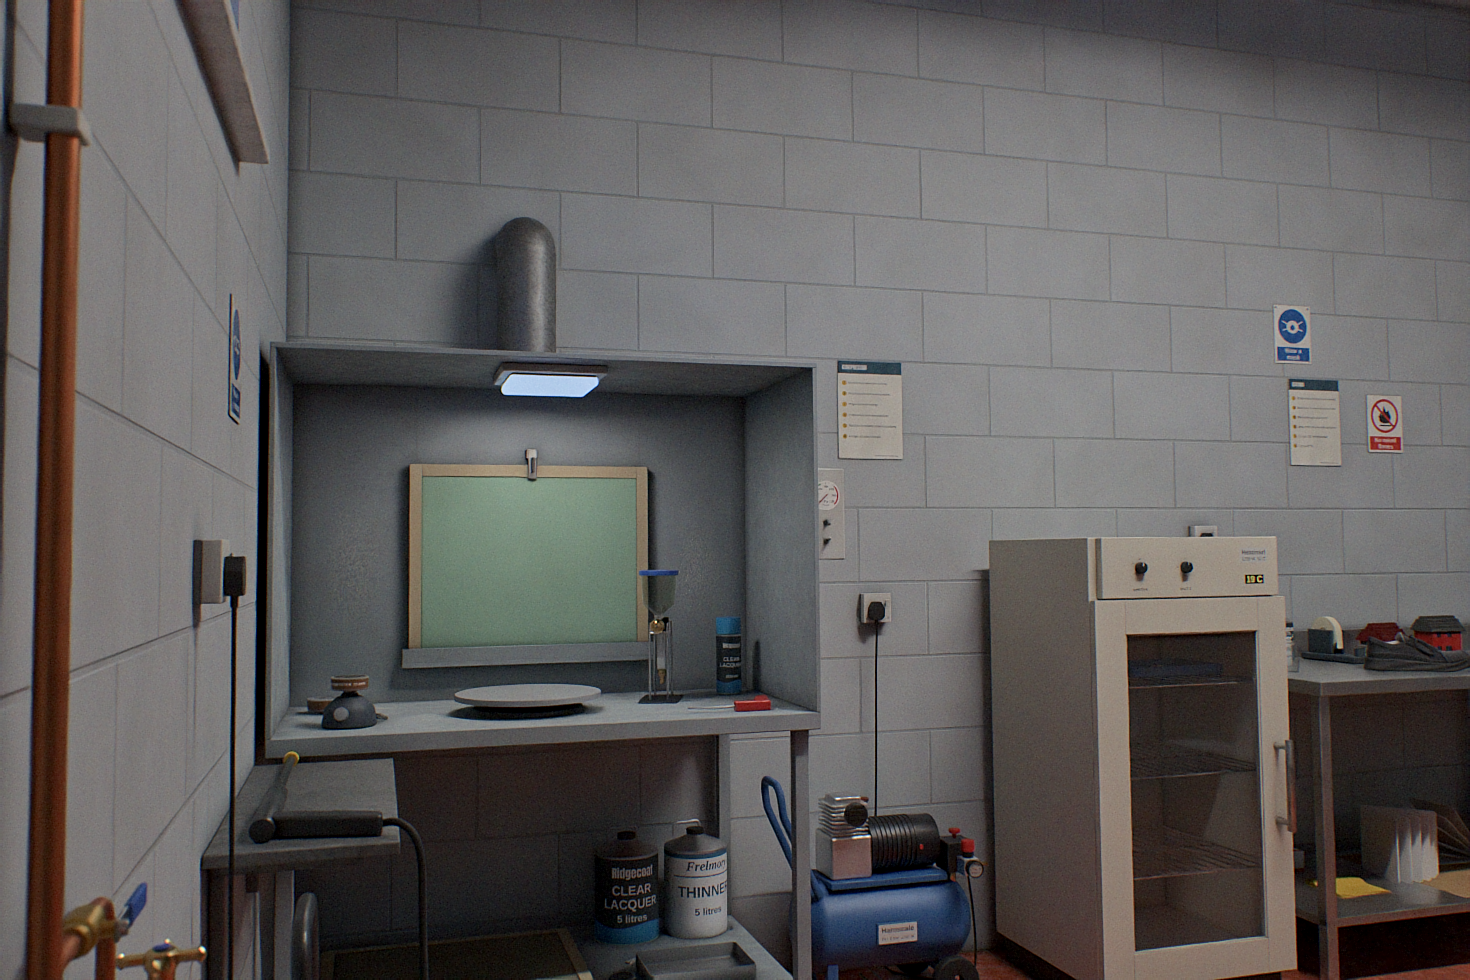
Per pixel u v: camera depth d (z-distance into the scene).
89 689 1.028
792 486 2.957
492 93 3.399
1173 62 4.070
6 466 0.792
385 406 3.075
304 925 1.452
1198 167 4.075
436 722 2.667
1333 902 3.323
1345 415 4.195
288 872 2.467
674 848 3.226
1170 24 4.075
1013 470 3.809
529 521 3.137
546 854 3.325
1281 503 4.097
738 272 3.581
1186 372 4.016
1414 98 4.363
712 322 3.549
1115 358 3.939
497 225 3.383
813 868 3.545
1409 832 3.654
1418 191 4.344
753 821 3.500
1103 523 3.892
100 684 1.069
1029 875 3.435
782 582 3.024
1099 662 3.130
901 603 3.673
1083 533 3.869
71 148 0.801
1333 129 4.249
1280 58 4.200
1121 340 3.950
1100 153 3.967
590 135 3.474
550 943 3.090
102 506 1.071
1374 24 4.329
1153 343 3.985
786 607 2.993
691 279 3.538
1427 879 3.687
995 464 3.791
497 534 3.112
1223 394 4.053
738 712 2.790
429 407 3.106
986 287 3.817
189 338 1.558
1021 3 3.912
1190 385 4.017
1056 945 3.296
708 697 3.084
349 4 3.300
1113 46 4.004
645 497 3.225
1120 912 3.107
